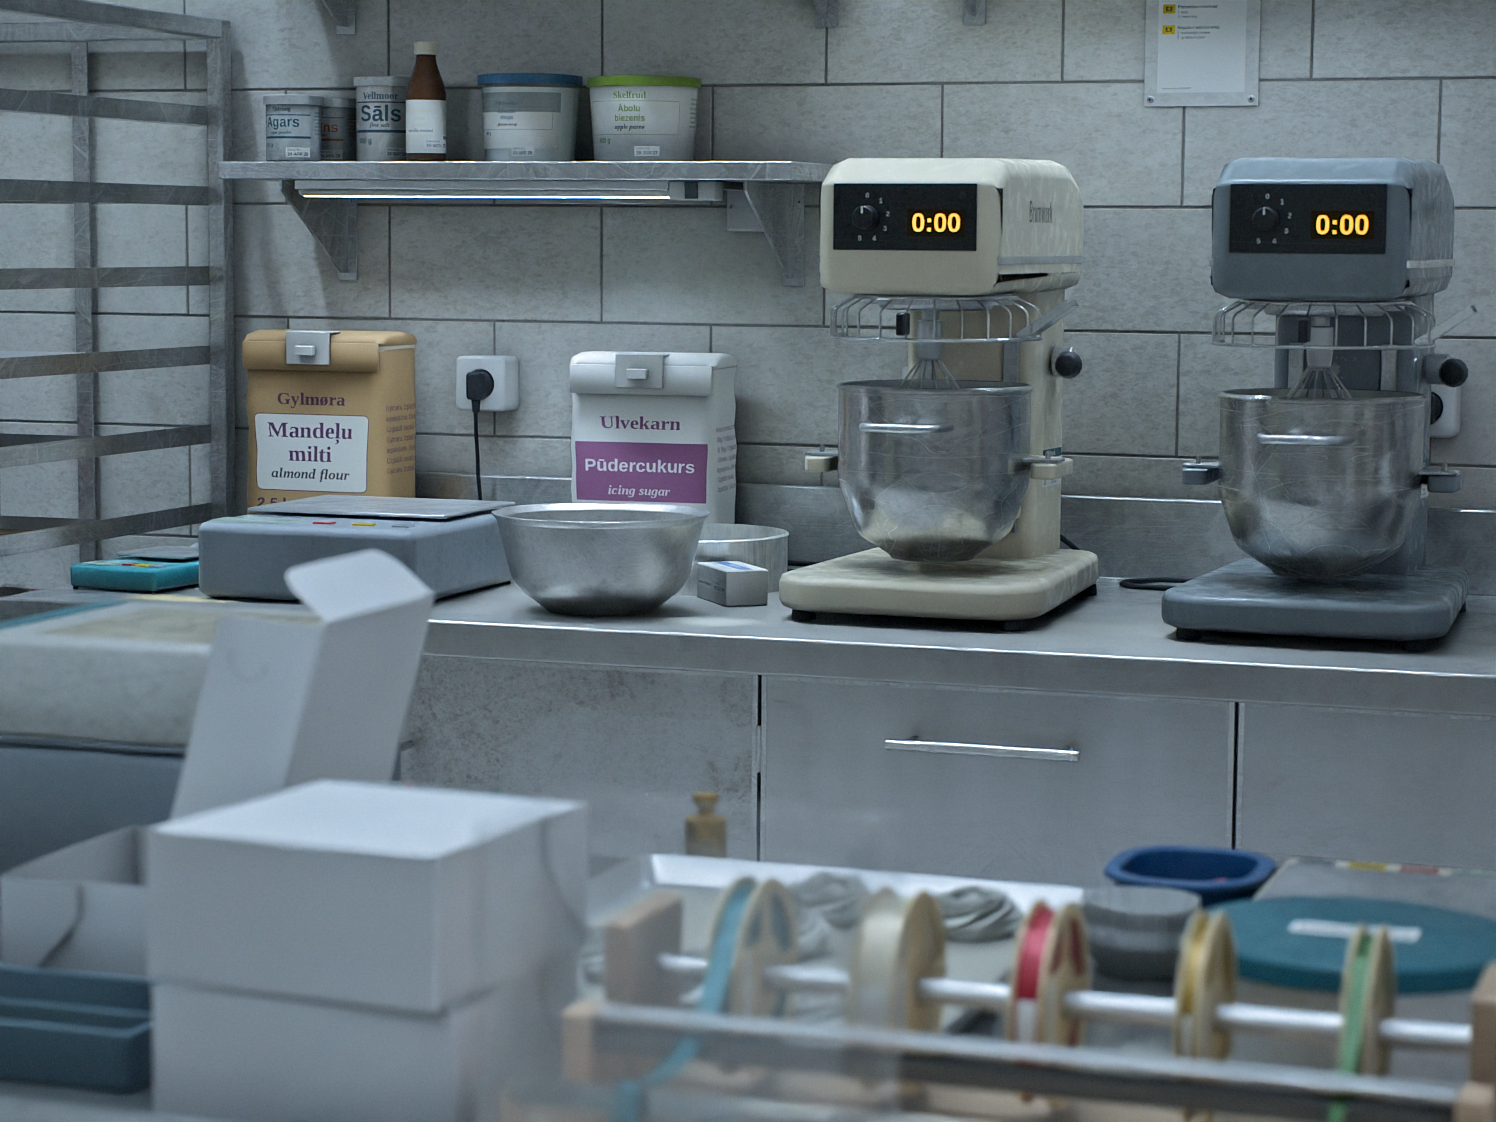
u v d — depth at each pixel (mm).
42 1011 1536
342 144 3954
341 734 1620
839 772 3188
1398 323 3321
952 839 3154
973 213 3189
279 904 1367
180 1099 1396
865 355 3834
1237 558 3686
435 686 3332
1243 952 1443
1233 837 3067
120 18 3800
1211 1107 1265
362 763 1662
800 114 3832
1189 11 3657
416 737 3345
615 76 3733
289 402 3932
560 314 3964
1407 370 3325
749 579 3430
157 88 4125
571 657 3243
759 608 3416
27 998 1595
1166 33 3668
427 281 4022
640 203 3914
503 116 3803
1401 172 3068
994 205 3192
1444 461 3613
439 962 1341
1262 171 3107
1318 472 3120
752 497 3883
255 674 1575
